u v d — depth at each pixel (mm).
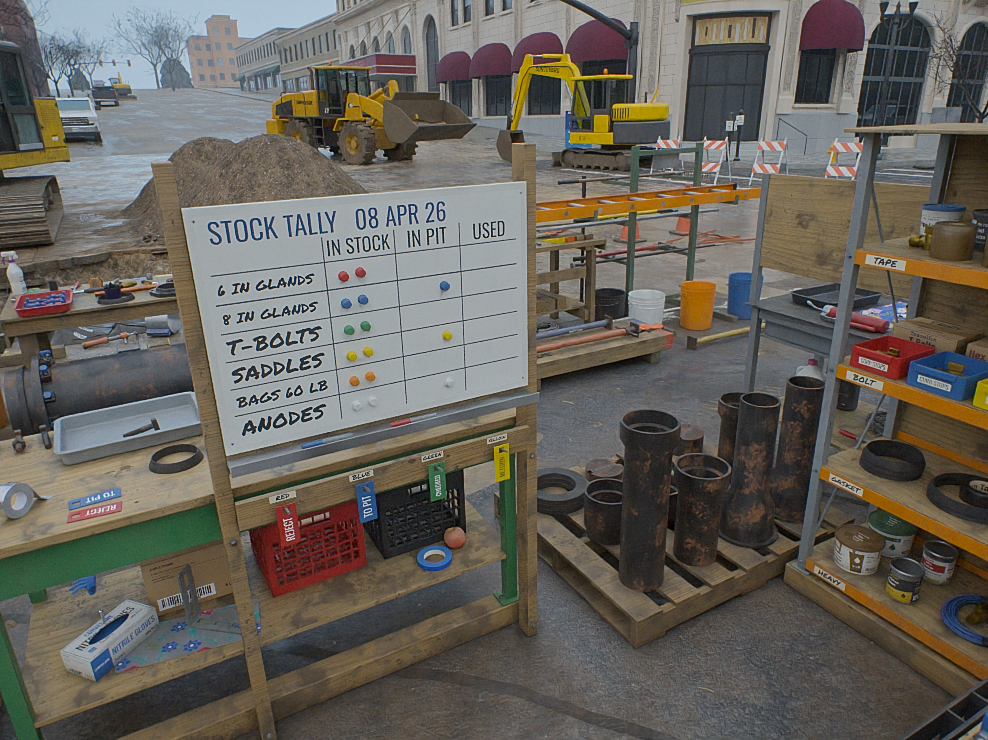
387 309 1837
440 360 1963
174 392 3810
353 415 1881
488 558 2463
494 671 2355
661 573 2546
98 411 2256
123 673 1993
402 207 1773
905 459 2523
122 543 1810
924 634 2275
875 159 2144
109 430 2220
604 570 2662
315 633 2547
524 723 2153
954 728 1298
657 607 2458
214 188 11272
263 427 1766
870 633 2442
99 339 5817
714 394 4555
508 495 2404
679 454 3504
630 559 2515
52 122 12257
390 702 2241
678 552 2701
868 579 2518
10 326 3780
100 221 12928
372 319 1824
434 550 2490
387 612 2645
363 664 2284
